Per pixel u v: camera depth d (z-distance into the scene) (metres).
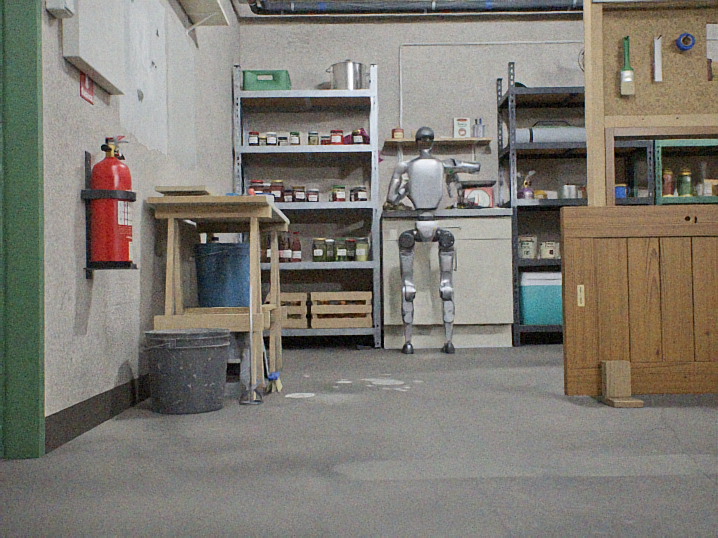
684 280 2.509
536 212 5.187
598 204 2.783
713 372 2.497
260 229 3.496
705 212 2.510
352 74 4.828
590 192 2.818
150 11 2.828
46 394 1.830
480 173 5.188
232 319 2.660
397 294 4.645
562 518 1.259
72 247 2.010
